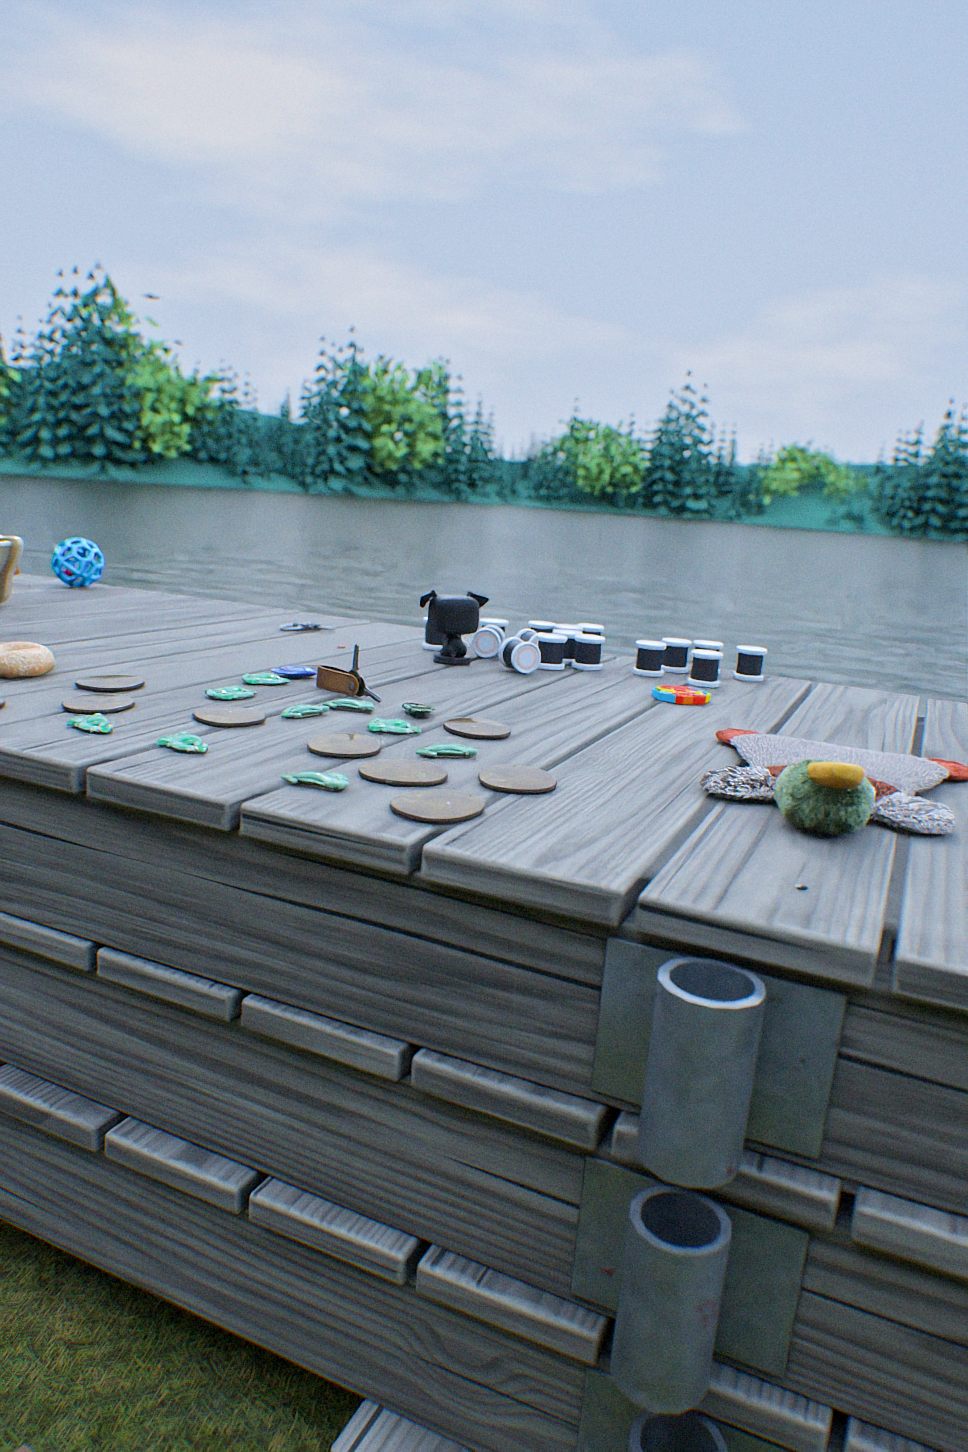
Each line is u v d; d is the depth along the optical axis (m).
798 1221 0.577
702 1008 0.530
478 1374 0.702
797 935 0.555
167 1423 0.817
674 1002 0.540
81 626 1.399
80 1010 0.828
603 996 0.619
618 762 0.887
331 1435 0.819
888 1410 0.584
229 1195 0.757
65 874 0.798
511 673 1.295
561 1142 0.649
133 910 0.774
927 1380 0.571
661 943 0.600
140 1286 0.836
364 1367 0.746
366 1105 0.714
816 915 0.578
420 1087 0.677
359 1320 0.739
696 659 1.293
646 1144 0.566
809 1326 0.597
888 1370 0.580
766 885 0.619
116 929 0.786
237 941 0.736
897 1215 0.555
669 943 0.598
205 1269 0.799
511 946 0.643
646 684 1.289
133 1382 0.852
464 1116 0.679
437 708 1.054
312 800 0.717
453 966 0.663
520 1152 0.664
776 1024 0.576
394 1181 0.715
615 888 0.597
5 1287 0.940
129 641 1.314
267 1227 0.747
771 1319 0.603
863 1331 0.583
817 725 1.114
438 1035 0.678
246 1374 0.869
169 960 0.768
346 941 0.696
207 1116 0.785
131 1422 0.815
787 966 0.560
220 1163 0.780
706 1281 0.563
